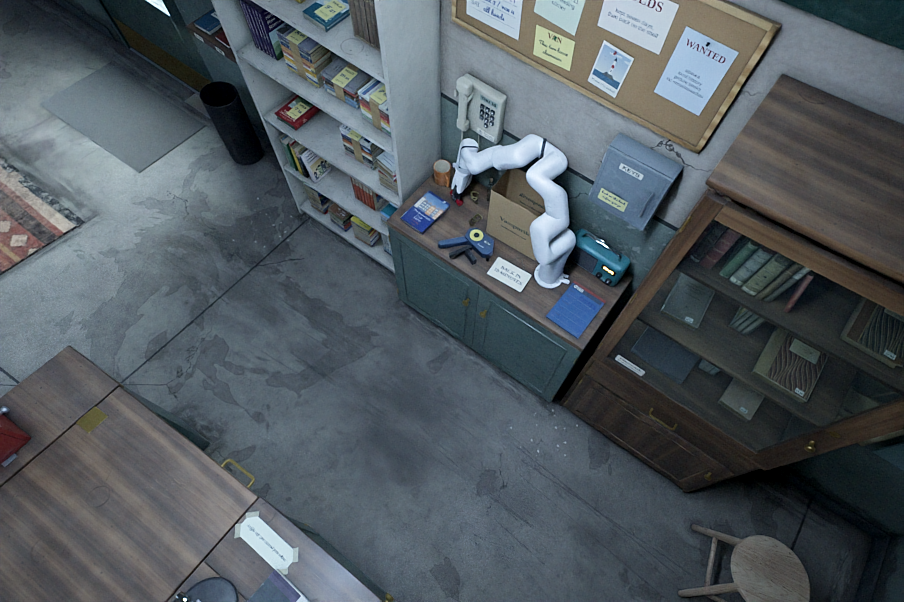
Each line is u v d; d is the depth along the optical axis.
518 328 2.440
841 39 1.318
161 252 3.293
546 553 2.682
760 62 1.450
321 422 2.896
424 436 2.893
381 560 2.627
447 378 3.043
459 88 2.056
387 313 3.201
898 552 2.642
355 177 2.636
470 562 2.644
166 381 2.952
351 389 2.984
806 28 1.341
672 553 2.721
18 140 3.579
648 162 1.810
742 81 1.491
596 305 2.299
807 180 1.281
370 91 2.205
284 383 2.979
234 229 3.394
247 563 1.777
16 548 1.774
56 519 1.812
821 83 1.406
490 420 2.952
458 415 2.954
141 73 3.897
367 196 2.913
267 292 3.217
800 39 1.363
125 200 3.437
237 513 1.839
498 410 2.979
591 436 2.947
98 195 3.440
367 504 2.731
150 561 1.770
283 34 2.257
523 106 2.044
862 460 2.427
